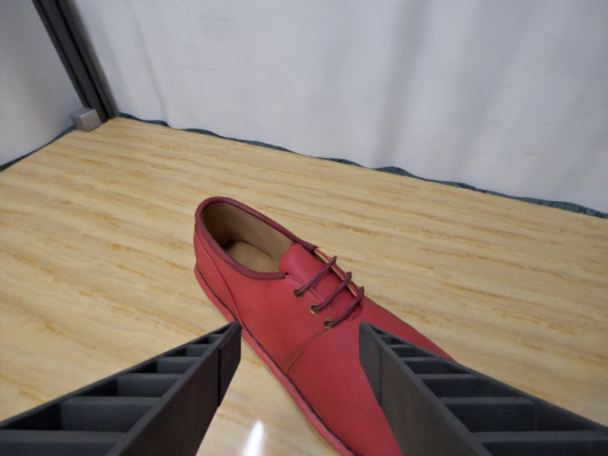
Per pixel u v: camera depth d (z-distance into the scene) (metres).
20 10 0.421
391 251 0.338
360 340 0.156
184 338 0.267
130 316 0.280
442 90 0.352
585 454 0.059
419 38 0.334
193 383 0.091
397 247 0.342
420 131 0.397
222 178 0.426
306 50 0.368
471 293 0.301
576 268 0.324
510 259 0.332
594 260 0.332
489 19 0.297
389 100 0.379
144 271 0.316
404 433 0.092
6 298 0.292
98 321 0.277
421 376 0.090
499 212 0.384
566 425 0.068
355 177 0.431
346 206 0.388
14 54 0.422
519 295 0.300
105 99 0.523
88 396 0.080
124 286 0.303
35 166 0.442
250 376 0.245
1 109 0.421
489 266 0.325
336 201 0.395
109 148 0.477
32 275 0.310
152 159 0.457
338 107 0.410
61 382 0.240
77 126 0.511
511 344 0.266
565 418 0.068
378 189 0.413
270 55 0.395
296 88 0.405
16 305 0.286
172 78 0.466
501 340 0.268
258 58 0.405
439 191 0.412
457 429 0.062
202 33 0.402
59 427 0.073
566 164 0.365
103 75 0.519
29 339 0.264
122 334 0.268
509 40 0.305
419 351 0.115
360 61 0.365
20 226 0.358
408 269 0.321
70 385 0.239
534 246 0.345
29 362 0.250
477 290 0.304
